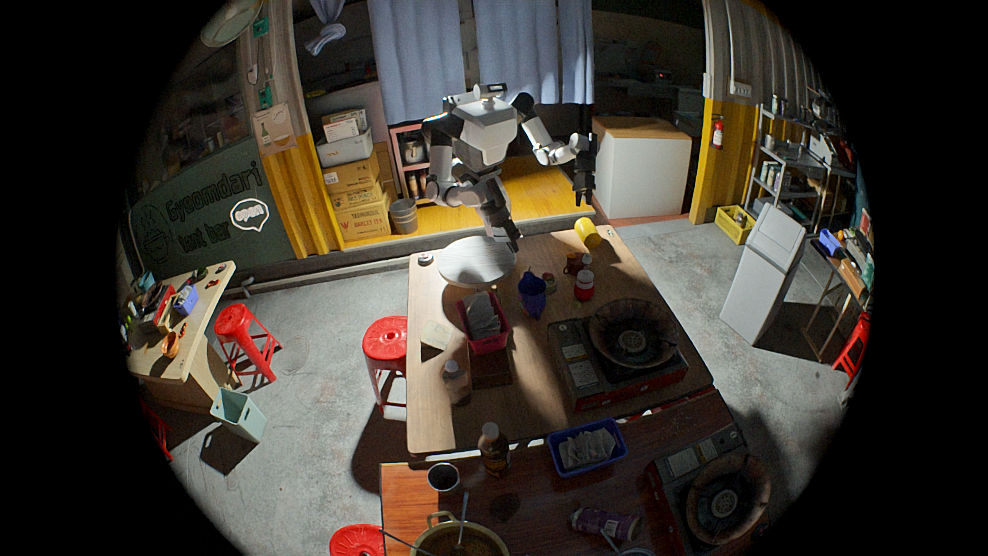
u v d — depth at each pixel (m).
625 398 0.945
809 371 1.573
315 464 1.539
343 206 2.544
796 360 1.682
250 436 1.532
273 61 1.675
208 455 1.430
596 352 1.007
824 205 2.600
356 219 2.618
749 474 0.597
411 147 2.740
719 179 2.808
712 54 2.024
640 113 5.028
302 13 3.006
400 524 0.729
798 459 1.121
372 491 1.441
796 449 1.187
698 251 2.698
